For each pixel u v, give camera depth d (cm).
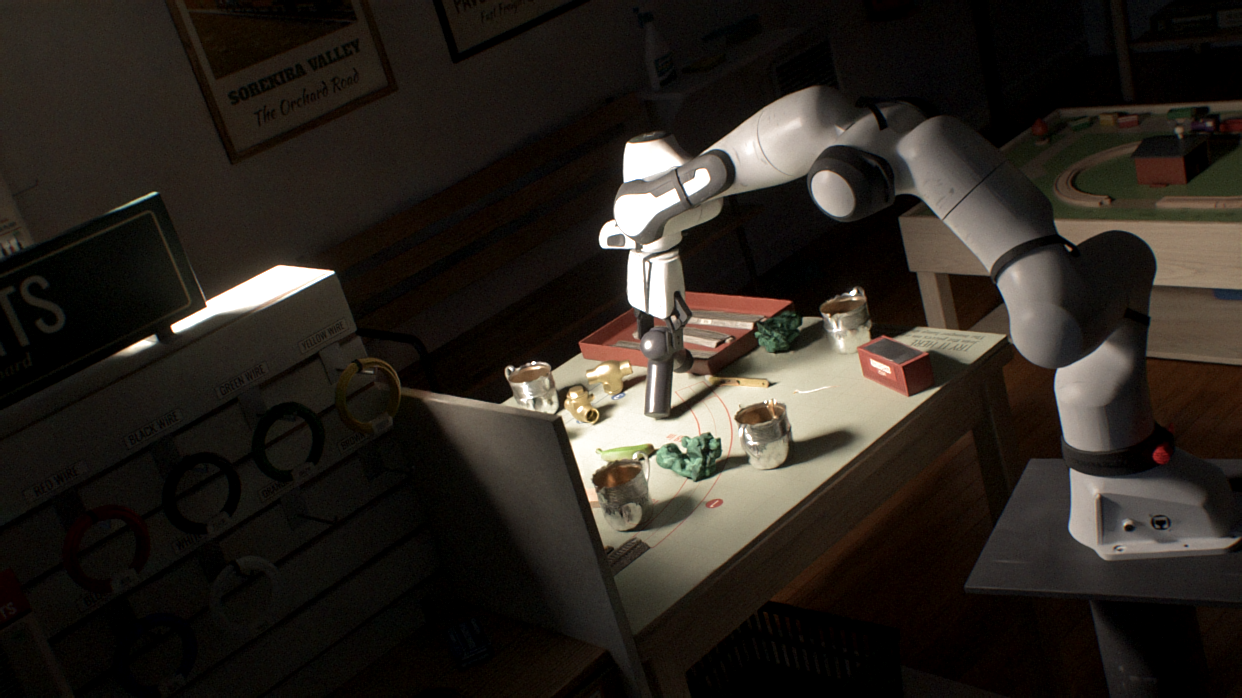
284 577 211.0
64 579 190.8
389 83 444.0
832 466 232.6
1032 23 654.4
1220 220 373.2
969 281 500.8
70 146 386.6
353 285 434.2
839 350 266.7
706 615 219.0
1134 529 207.5
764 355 276.3
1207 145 403.5
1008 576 211.6
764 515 224.9
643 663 211.6
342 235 440.0
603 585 201.2
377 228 440.2
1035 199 200.6
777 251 562.5
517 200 469.9
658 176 239.8
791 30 523.6
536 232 473.2
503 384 484.7
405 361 458.8
